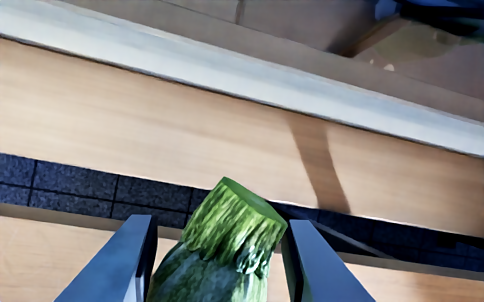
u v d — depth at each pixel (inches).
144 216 6.04
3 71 23.93
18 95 24.28
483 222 35.30
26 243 12.09
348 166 31.03
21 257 12.09
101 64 25.43
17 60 24.08
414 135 31.19
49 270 12.34
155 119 26.66
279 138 29.23
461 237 60.11
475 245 57.88
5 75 23.98
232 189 5.48
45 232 12.21
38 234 12.16
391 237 60.30
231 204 5.42
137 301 5.11
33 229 12.10
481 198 34.97
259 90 27.37
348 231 58.13
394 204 32.54
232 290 5.33
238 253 5.42
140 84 26.18
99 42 24.28
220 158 28.15
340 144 30.65
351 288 4.78
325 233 33.66
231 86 26.80
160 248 13.23
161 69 25.44
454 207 34.26
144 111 26.41
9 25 22.88
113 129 25.98
